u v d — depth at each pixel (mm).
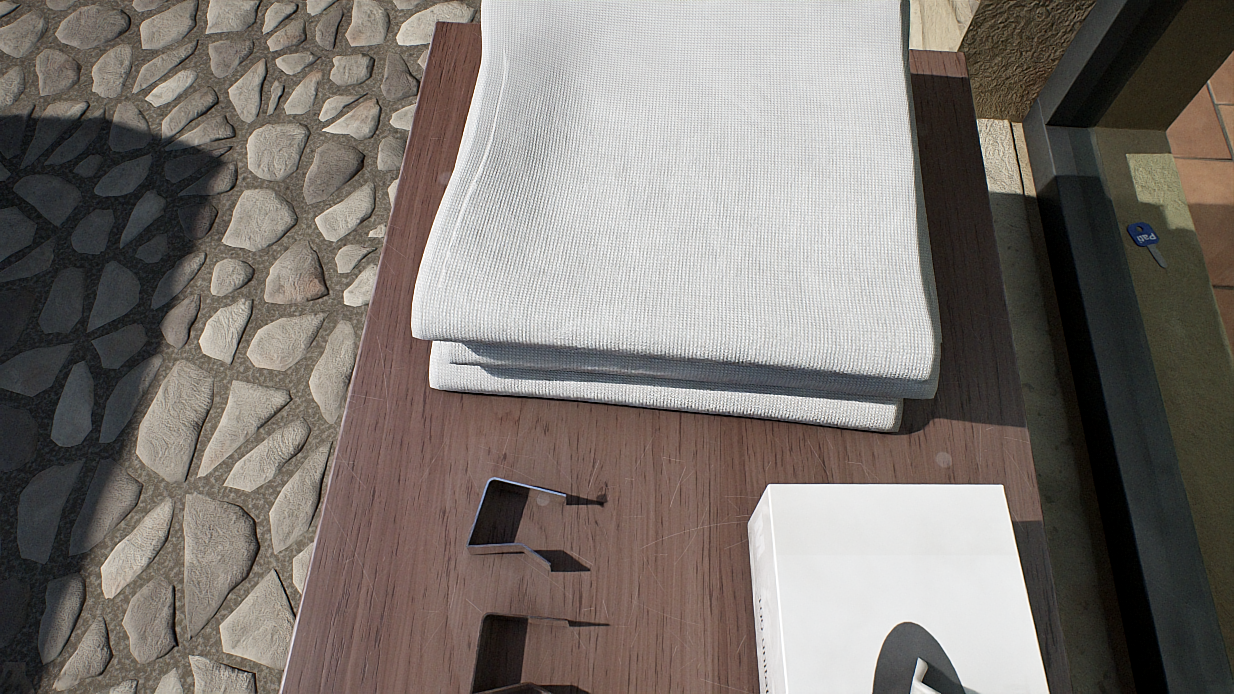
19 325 1462
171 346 1452
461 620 469
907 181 521
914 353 459
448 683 454
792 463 515
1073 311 773
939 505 431
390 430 521
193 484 1340
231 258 1536
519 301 468
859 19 574
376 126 1680
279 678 1210
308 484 1336
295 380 1425
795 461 515
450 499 501
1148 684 630
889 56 567
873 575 414
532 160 519
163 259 1533
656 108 549
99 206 1585
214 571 1271
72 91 1715
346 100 1708
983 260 585
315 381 1423
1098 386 723
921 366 460
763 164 529
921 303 476
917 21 1011
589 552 488
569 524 495
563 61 559
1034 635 402
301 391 1416
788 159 530
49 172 1620
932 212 603
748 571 484
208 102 1699
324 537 490
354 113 1691
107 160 1635
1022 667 396
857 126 541
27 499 1322
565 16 575
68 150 1639
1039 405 750
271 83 1733
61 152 1638
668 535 493
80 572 1274
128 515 1315
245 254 1540
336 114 1697
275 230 1559
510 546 475
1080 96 817
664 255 495
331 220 1572
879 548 421
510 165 513
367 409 527
